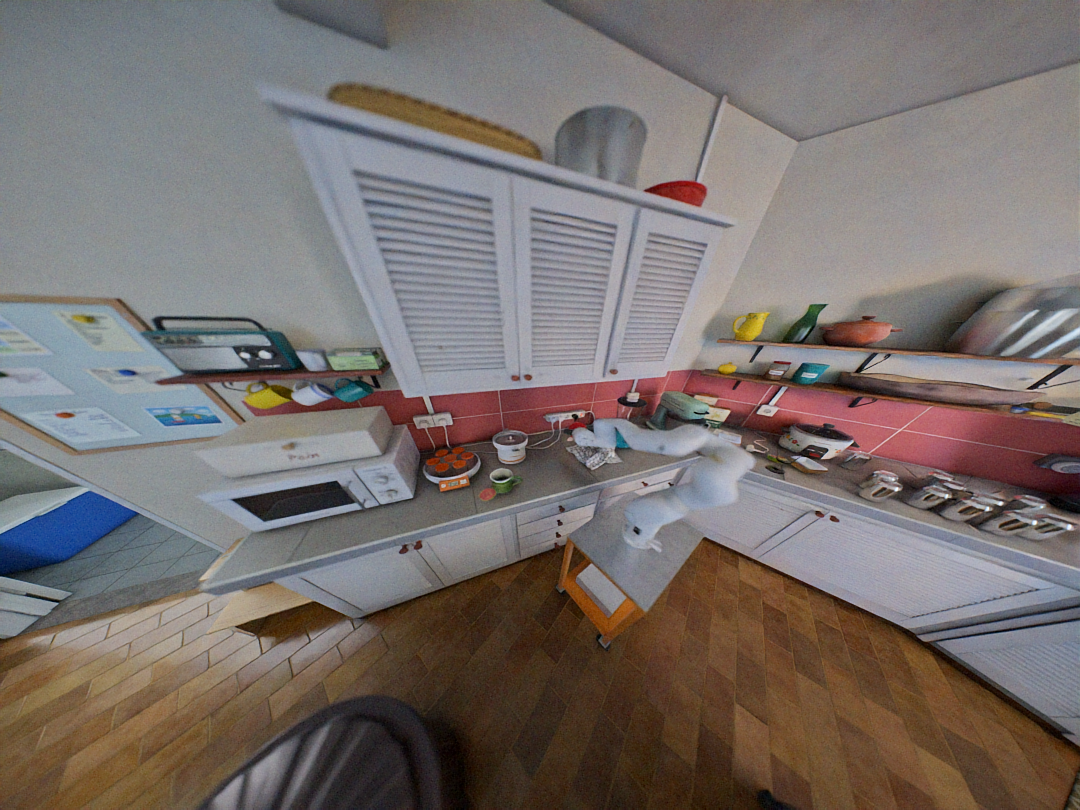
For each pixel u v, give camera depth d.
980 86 0.726
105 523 1.530
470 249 0.570
